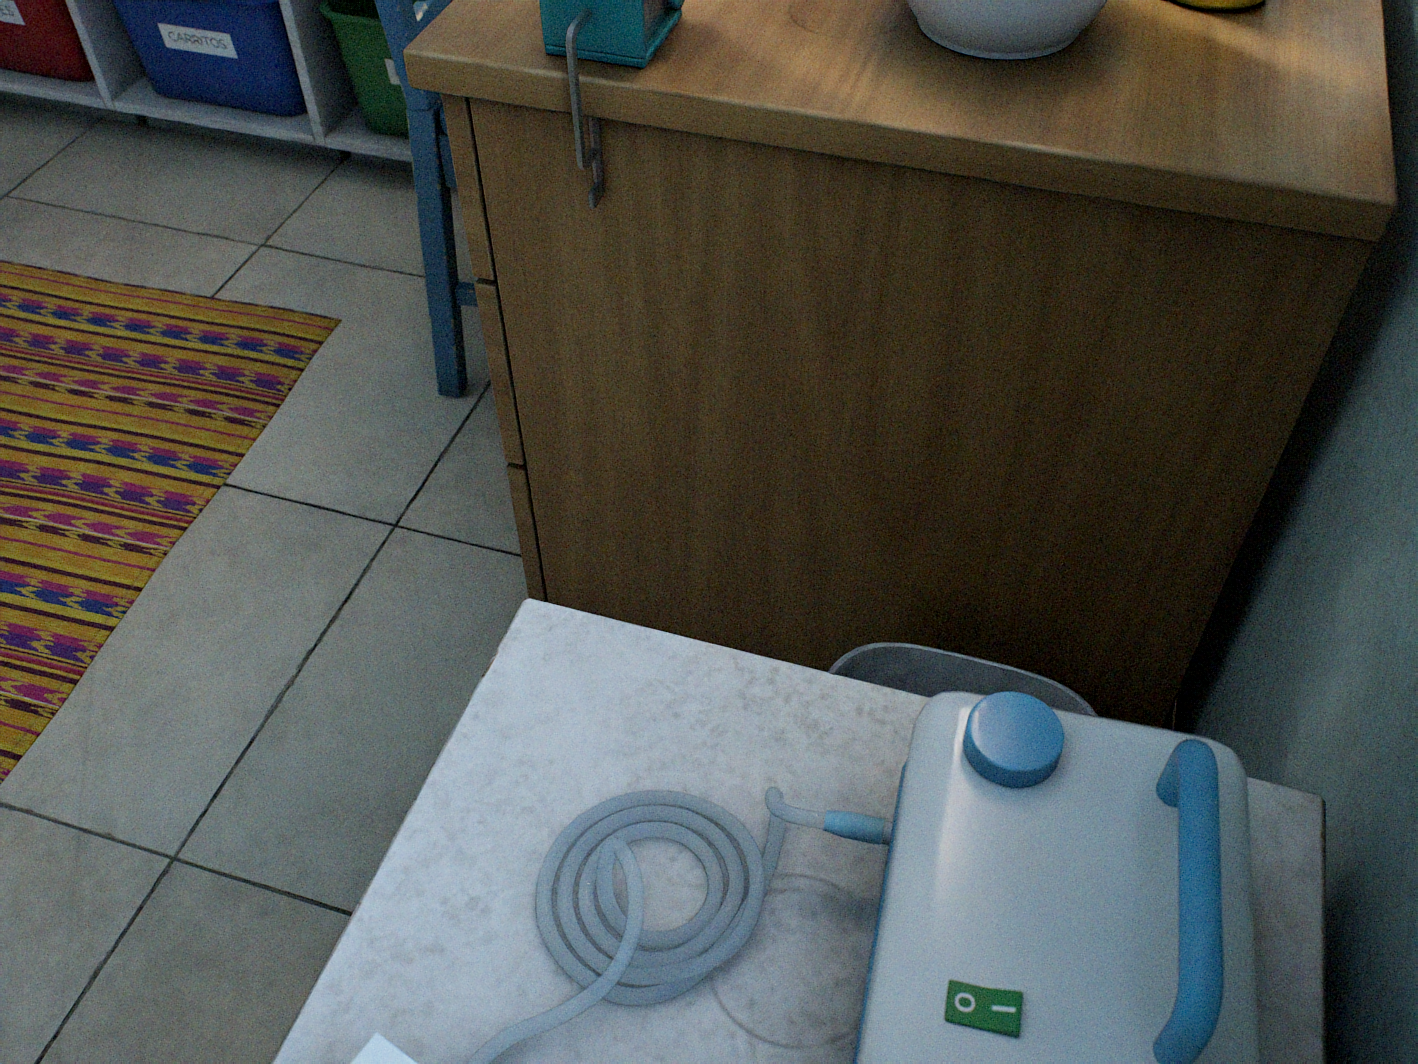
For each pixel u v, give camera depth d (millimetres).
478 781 538
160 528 1324
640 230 778
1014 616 920
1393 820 507
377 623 1239
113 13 1762
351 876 1057
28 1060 957
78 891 1049
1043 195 680
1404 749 513
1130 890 409
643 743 550
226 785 1117
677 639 588
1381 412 657
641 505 960
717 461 901
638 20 686
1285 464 859
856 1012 470
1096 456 793
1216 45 721
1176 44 722
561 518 1000
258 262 1644
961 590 918
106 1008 983
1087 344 737
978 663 889
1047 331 739
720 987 477
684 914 497
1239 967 393
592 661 580
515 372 900
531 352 881
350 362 1506
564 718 559
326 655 1213
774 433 864
